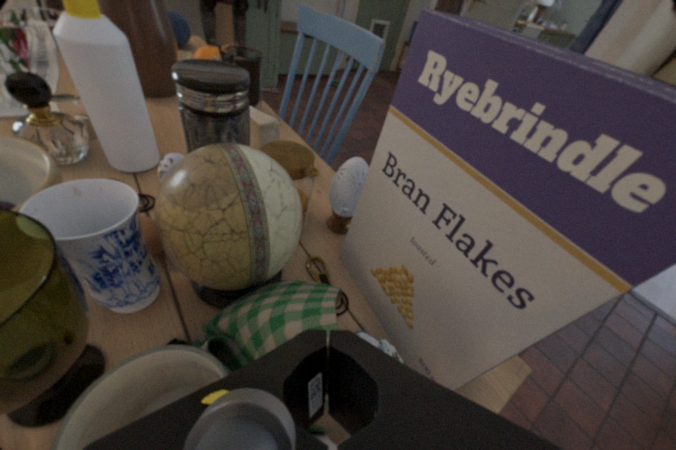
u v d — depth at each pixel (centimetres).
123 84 32.9
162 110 54.5
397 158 23.4
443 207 20.4
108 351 24.0
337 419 9.6
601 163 12.4
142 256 23.7
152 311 27.2
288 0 281.0
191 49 82.9
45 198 20.1
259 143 43.8
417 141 21.2
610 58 144.0
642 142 11.2
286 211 22.7
